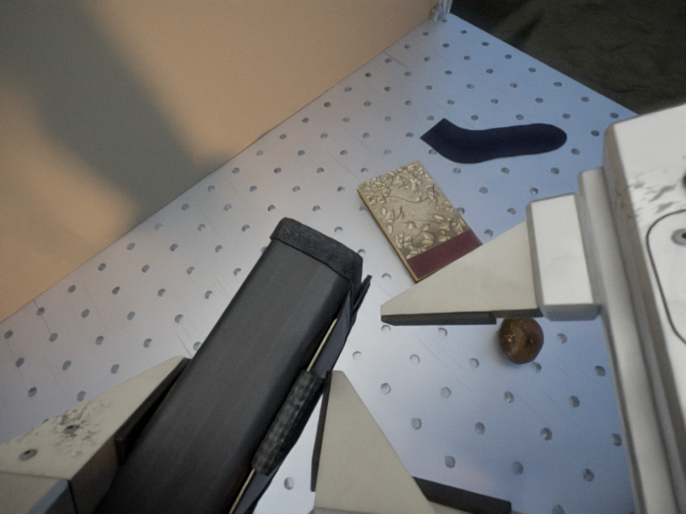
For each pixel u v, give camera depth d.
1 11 0.281
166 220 0.527
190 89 0.435
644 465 0.060
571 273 0.075
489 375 0.399
